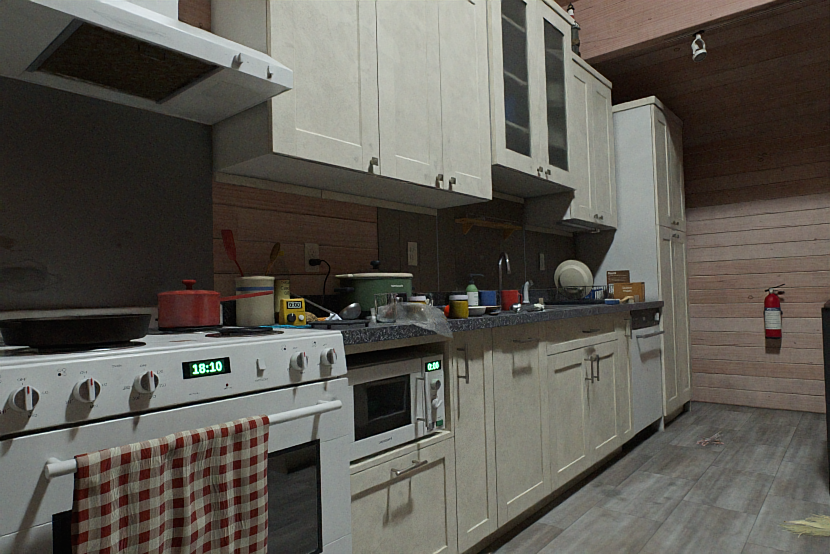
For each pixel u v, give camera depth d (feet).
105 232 5.081
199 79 4.715
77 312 4.700
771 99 13.139
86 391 2.946
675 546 6.686
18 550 2.706
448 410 5.952
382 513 5.082
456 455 5.981
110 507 2.846
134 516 2.943
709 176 14.919
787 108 13.221
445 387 5.983
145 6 4.678
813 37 11.518
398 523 5.247
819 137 13.310
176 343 3.619
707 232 14.949
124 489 2.929
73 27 3.754
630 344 10.547
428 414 5.447
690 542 6.778
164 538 3.077
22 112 4.603
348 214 7.536
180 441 3.167
